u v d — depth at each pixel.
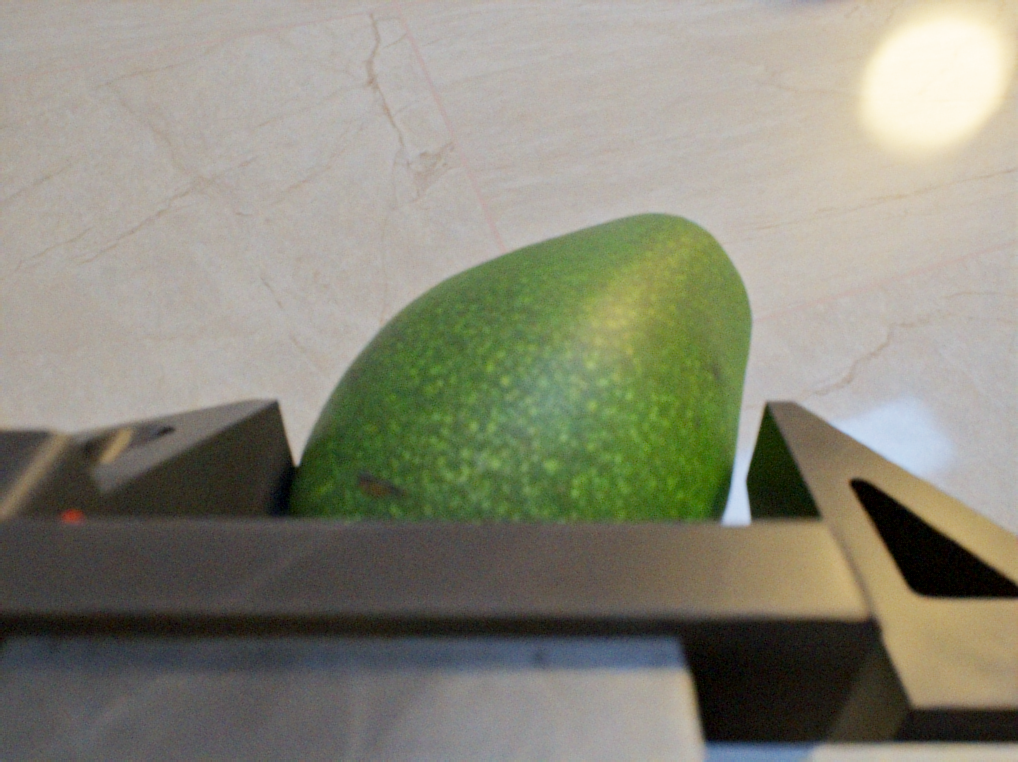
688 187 0.266
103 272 0.241
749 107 0.289
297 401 0.218
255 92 0.287
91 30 0.305
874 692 0.068
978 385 0.226
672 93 0.292
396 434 0.084
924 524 0.080
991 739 0.065
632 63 0.301
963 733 0.064
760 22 0.317
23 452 0.051
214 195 0.259
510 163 0.270
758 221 0.258
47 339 0.227
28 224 0.250
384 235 0.251
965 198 0.266
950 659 0.065
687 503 0.091
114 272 0.241
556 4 0.321
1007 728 0.063
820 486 0.084
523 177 0.267
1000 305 0.242
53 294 0.236
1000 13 0.325
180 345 0.227
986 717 0.062
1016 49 0.312
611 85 0.294
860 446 0.090
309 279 0.241
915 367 0.229
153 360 0.224
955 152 0.279
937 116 0.289
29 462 0.051
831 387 0.224
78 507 0.054
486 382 0.085
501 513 0.080
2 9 0.311
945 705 0.061
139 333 0.229
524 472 0.081
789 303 0.240
